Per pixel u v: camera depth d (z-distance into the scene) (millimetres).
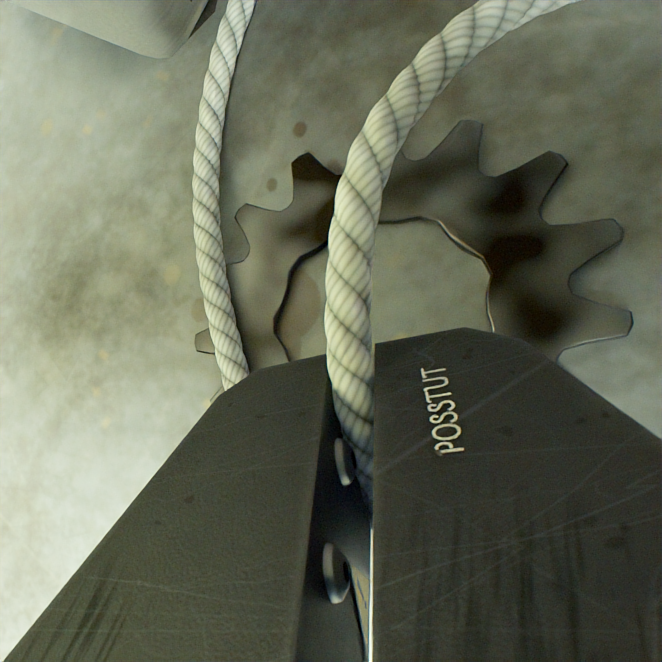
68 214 140
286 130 112
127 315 130
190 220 122
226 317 110
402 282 100
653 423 82
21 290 147
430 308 98
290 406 72
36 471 142
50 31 145
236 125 118
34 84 147
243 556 57
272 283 110
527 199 89
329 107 108
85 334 136
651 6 84
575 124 88
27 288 146
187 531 63
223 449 72
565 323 86
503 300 90
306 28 111
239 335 110
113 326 132
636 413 83
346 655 60
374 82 104
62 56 142
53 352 140
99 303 134
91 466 133
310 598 52
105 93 135
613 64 86
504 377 60
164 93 127
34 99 147
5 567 146
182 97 124
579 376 87
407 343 72
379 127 68
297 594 50
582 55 88
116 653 54
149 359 126
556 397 55
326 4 109
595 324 84
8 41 152
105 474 131
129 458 128
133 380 128
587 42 88
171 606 56
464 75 96
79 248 137
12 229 149
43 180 144
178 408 122
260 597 52
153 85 128
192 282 121
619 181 85
